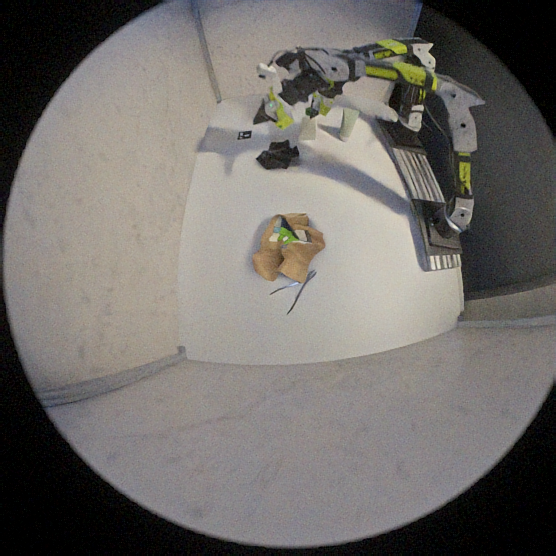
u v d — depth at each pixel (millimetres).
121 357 215
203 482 54
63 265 118
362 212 536
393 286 487
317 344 454
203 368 379
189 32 195
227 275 492
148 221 355
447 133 799
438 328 455
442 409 119
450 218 388
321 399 238
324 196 546
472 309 440
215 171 570
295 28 312
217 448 111
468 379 149
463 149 208
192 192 552
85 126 98
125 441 60
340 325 465
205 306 473
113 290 235
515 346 131
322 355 447
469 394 115
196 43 280
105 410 89
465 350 254
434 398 151
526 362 69
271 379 338
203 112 564
